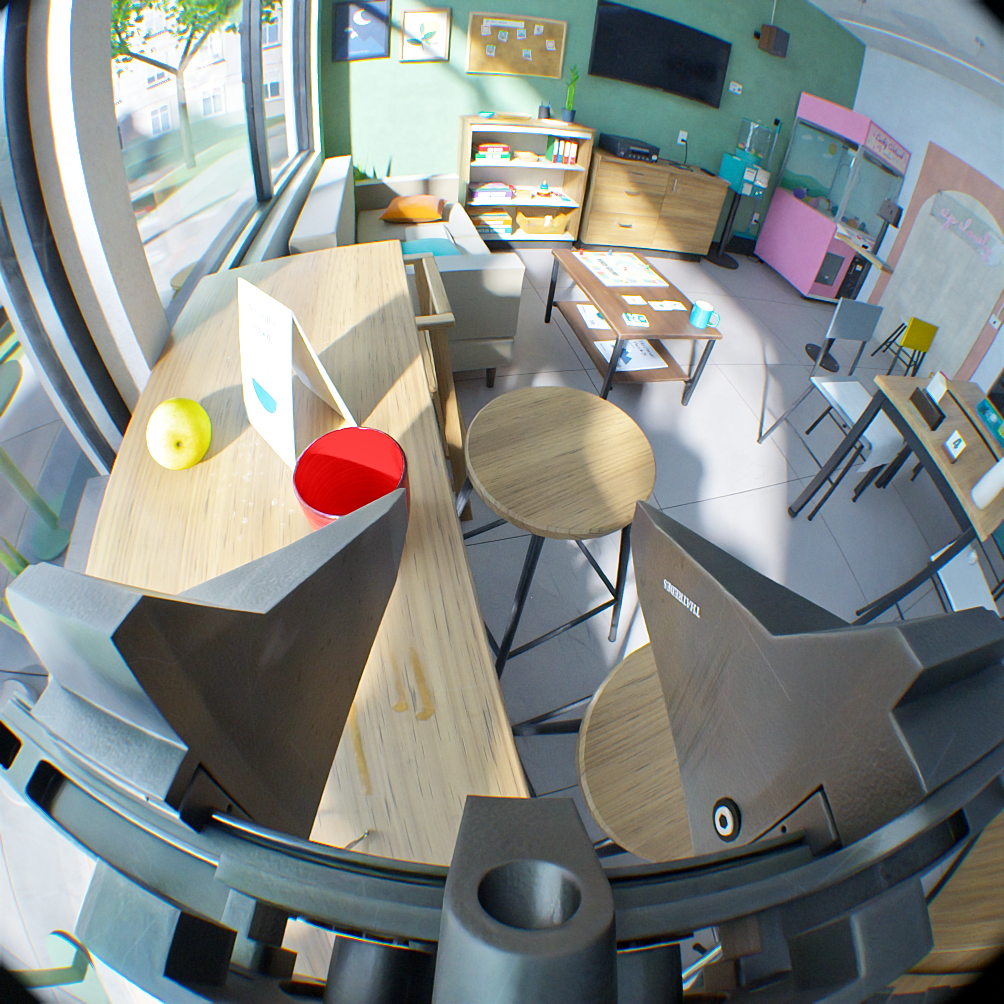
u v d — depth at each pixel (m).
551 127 2.113
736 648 0.058
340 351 0.470
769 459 1.812
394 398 0.427
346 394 0.427
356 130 2.135
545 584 1.393
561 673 1.221
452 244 1.676
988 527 0.712
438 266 1.392
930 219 1.876
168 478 0.350
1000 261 1.326
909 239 2.198
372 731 0.249
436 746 0.247
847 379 1.531
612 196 2.537
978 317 1.758
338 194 1.440
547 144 2.393
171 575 0.294
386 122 2.145
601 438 0.779
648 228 2.780
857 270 2.810
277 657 0.055
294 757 0.058
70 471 1.484
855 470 1.839
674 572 0.080
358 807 0.217
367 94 1.944
